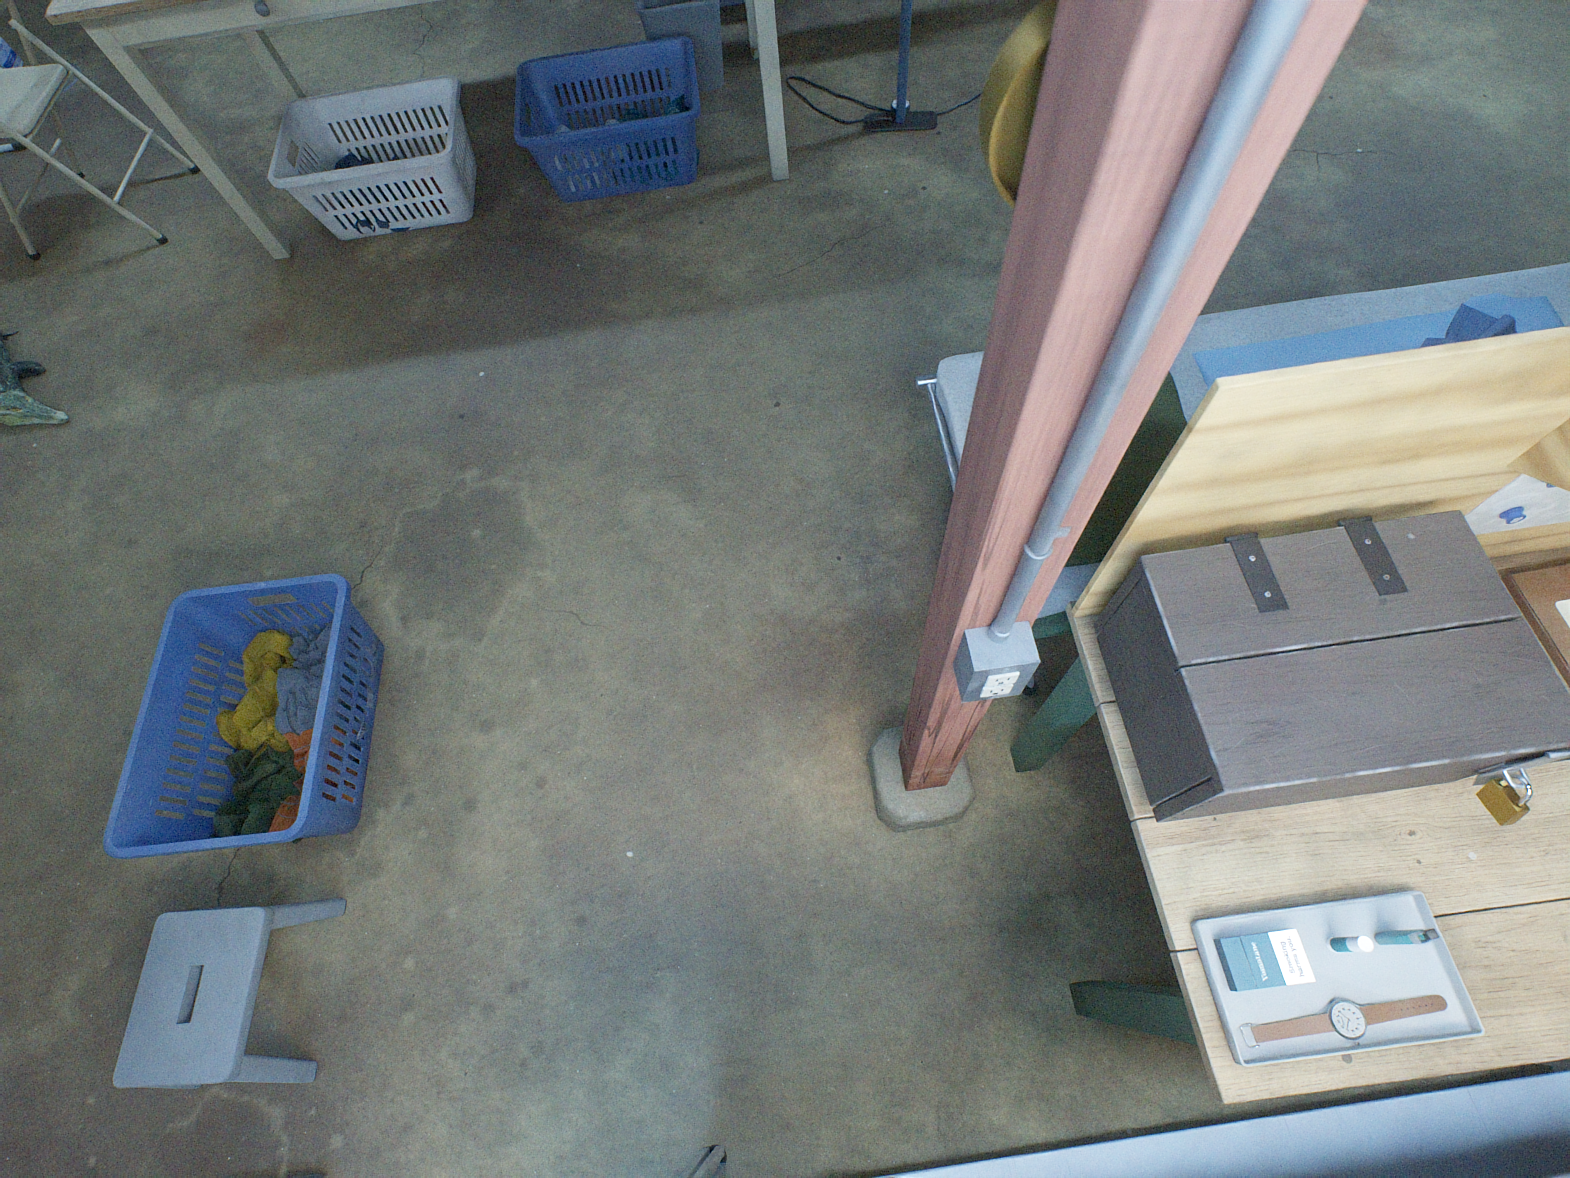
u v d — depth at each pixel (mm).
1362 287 2306
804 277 2502
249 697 1916
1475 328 1621
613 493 2204
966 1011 1593
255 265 2736
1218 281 2360
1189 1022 1032
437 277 2637
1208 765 809
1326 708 808
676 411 2312
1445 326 1631
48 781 1968
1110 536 1392
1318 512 921
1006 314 514
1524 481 909
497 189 2807
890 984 1624
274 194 2897
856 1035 1590
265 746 1904
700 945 1685
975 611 806
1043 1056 1549
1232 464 797
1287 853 980
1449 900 944
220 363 2546
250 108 3143
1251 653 840
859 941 1664
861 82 2903
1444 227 2380
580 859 1782
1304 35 308
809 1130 1528
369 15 3368
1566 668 1038
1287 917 947
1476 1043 881
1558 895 937
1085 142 361
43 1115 1646
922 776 1544
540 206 2750
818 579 2038
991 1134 1502
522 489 2235
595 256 2620
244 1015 1491
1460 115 2581
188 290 2709
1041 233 431
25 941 1803
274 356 2540
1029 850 1714
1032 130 423
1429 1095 1286
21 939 1806
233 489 2319
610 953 1693
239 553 2219
